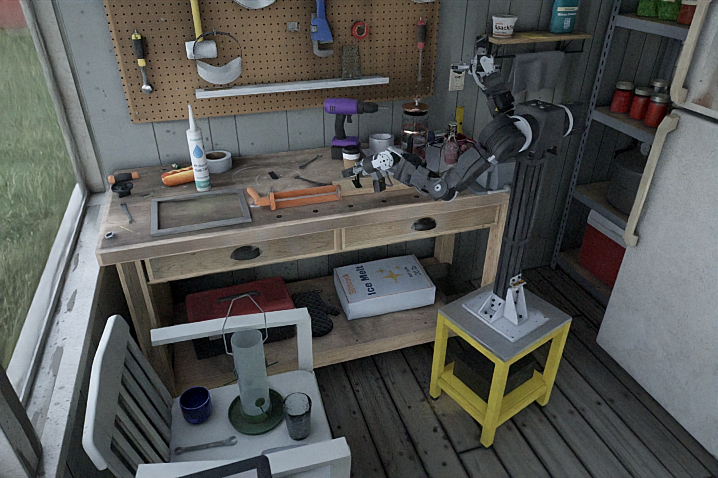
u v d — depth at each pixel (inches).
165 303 85.48
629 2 88.78
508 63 87.50
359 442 75.94
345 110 75.80
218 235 60.50
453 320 71.55
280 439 56.82
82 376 47.69
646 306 75.73
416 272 89.58
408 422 79.06
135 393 51.81
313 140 83.61
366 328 83.25
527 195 61.98
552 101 94.26
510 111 68.53
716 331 65.32
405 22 77.59
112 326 51.29
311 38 73.52
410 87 83.16
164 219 63.42
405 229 71.40
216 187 71.29
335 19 74.24
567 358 91.00
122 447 45.10
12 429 35.22
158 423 54.83
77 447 45.16
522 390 77.03
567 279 111.53
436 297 90.33
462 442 76.03
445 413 80.56
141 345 67.06
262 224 62.46
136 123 73.90
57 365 47.20
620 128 89.93
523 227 64.70
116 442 44.47
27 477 36.54
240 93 71.59
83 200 73.85
